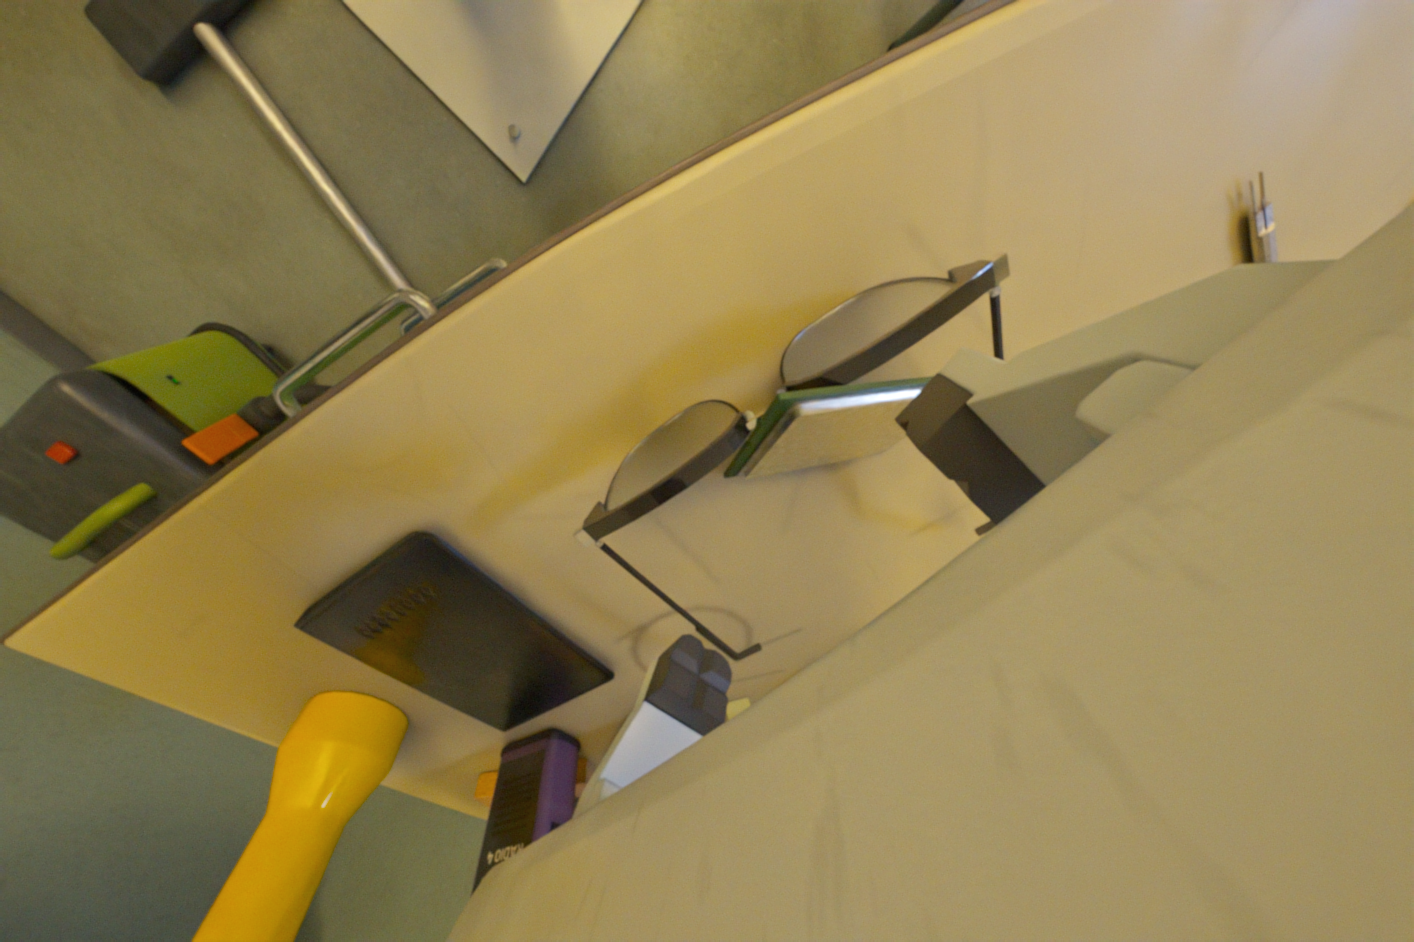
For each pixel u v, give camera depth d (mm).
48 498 495
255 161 569
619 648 229
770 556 199
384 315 198
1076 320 142
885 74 95
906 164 107
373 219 643
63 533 531
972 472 51
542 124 595
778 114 99
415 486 150
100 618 168
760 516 182
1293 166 116
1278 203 123
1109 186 115
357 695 226
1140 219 122
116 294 637
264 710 229
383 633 180
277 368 673
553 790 246
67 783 515
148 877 552
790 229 115
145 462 488
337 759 203
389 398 128
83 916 486
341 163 590
